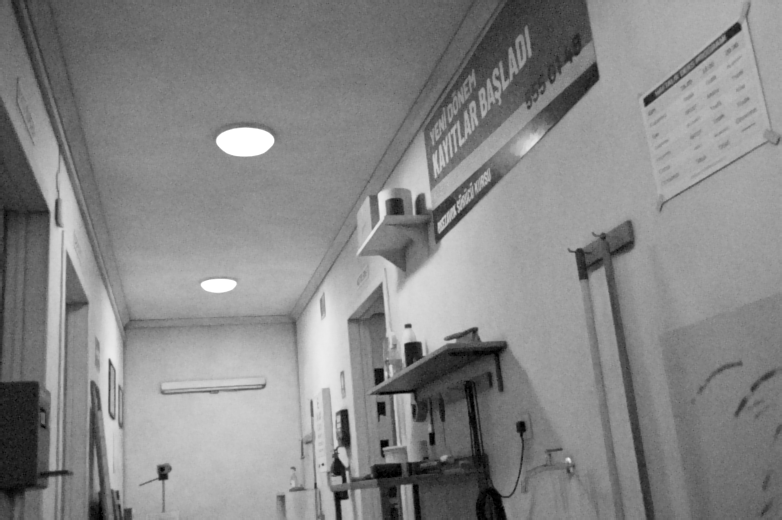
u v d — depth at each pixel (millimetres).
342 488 3723
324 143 4262
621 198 2237
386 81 3671
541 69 2694
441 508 3803
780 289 1656
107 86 3488
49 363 3194
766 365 1697
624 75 2213
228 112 3823
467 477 3177
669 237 2023
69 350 4542
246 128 3947
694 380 1933
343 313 5937
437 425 3842
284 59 3406
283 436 7919
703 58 1880
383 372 6099
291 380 8097
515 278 2939
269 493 7732
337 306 6151
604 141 2320
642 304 2145
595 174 2372
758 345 1719
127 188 4611
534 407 2800
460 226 3493
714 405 1863
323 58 3427
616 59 2251
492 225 3143
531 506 2836
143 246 5654
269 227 5505
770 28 1672
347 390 5841
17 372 3011
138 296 6964
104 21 3025
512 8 2912
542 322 2729
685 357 1966
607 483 2333
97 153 4127
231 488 7657
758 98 1706
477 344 2994
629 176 2196
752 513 1745
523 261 2870
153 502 7446
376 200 4167
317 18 3134
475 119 3294
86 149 4071
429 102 3824
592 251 2365
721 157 1824
